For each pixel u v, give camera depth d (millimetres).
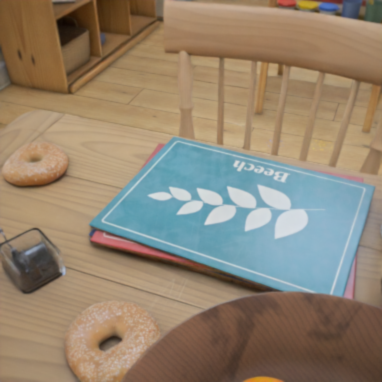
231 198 593
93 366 413
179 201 589
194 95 2492
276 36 793
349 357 384
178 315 483
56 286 514
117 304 462
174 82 2616
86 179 666
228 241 533
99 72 2703
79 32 2651
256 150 2078
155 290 509
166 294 504
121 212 574
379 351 375
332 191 603
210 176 630
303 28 770
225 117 2309
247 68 2755
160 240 535
